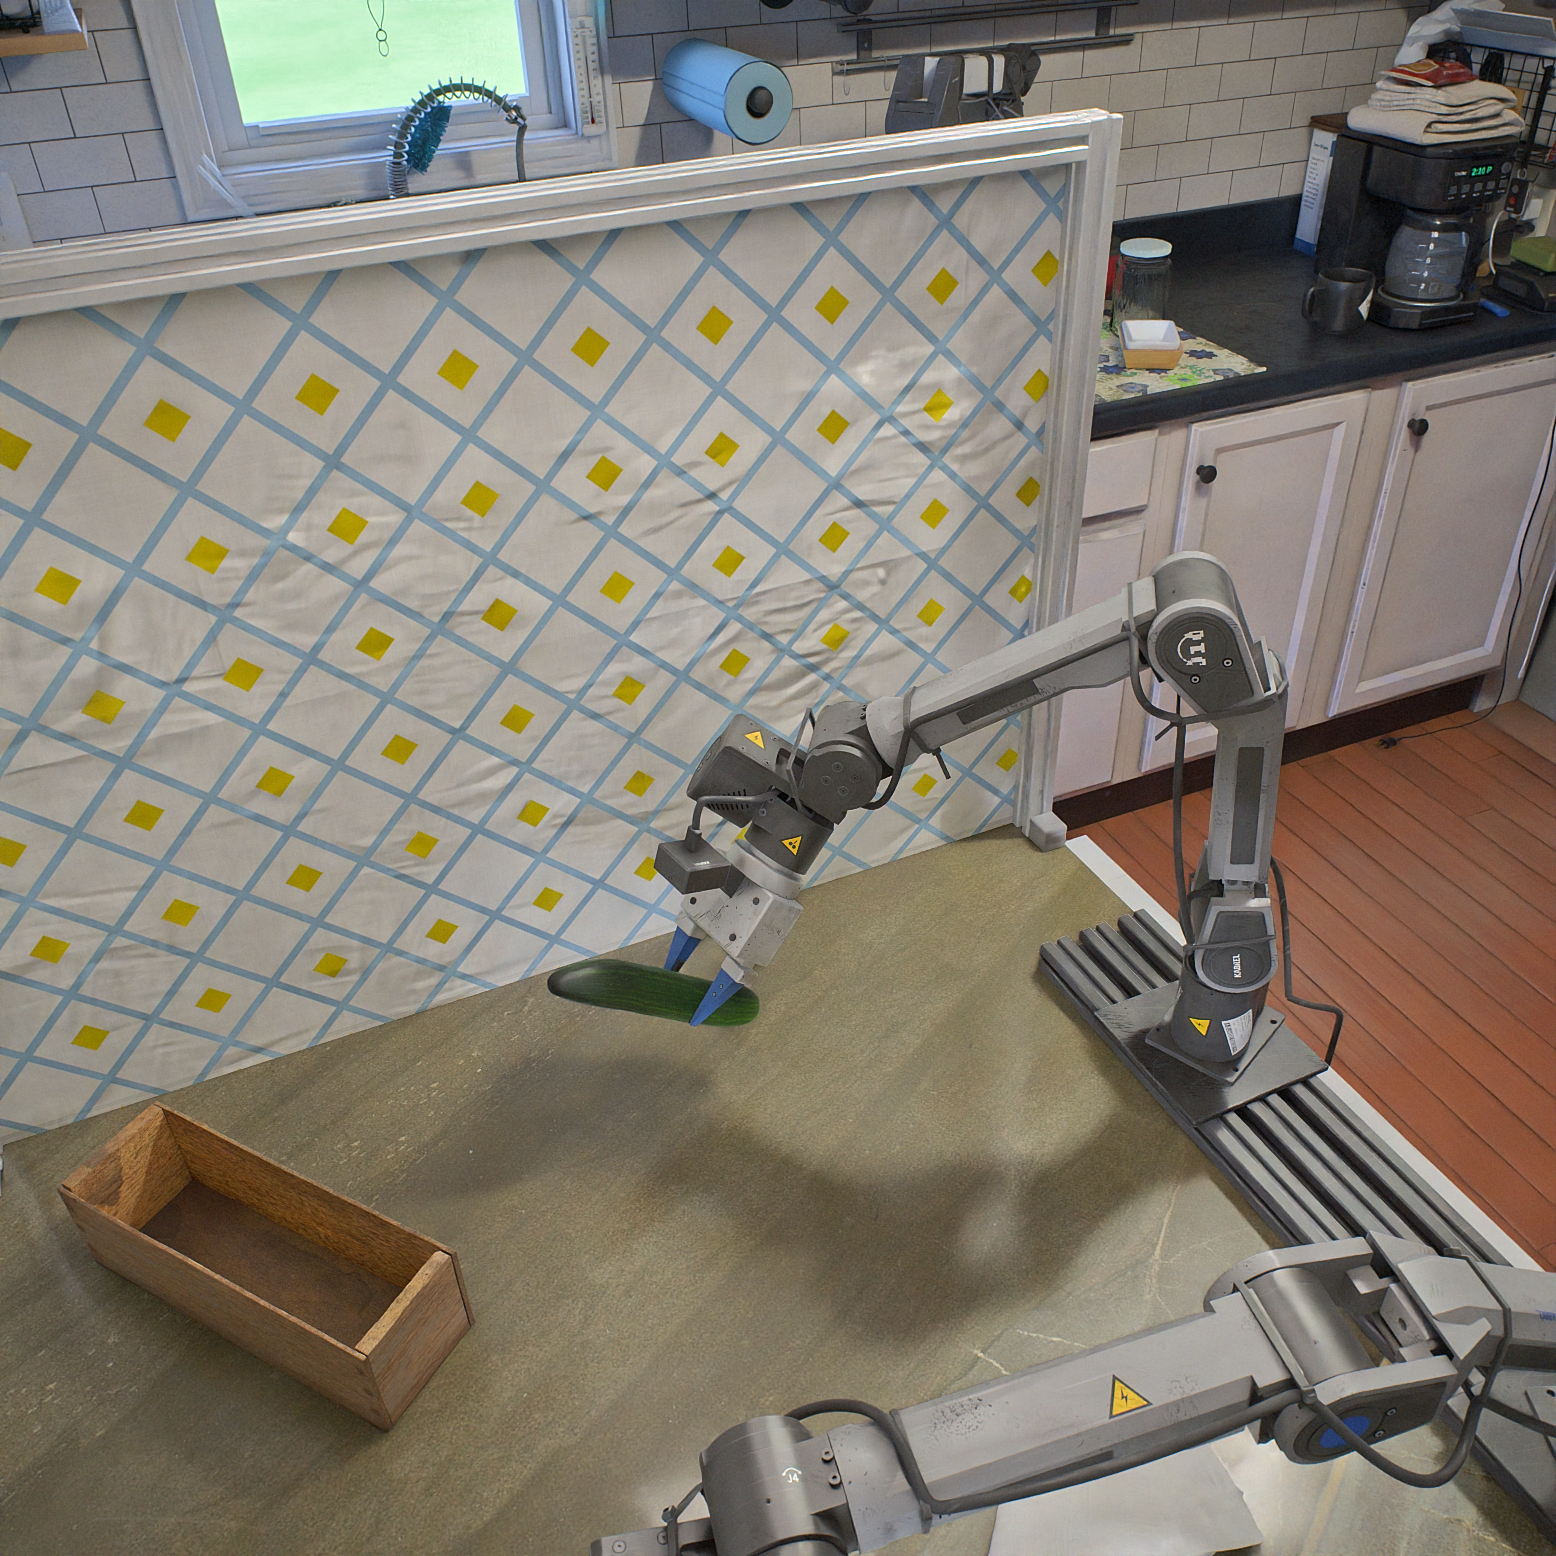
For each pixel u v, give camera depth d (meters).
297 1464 0.932
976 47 2.412
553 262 0.971
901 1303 1.017
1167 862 2.689
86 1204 1.003
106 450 0.914
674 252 1.004
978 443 1.204
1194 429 2.257
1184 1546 0.853
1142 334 2.342
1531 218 2.610
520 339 0.990
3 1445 0.949
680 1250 1.060
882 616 1.261
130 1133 1.055
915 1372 0.972
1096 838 2.757
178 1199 1.109
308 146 2.140
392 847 1.172
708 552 1.149
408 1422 0.954
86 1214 1.011
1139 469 2.250
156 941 1.124
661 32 2.200
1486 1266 0.722
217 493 0.959
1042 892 1.388
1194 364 2.301
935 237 1.084
